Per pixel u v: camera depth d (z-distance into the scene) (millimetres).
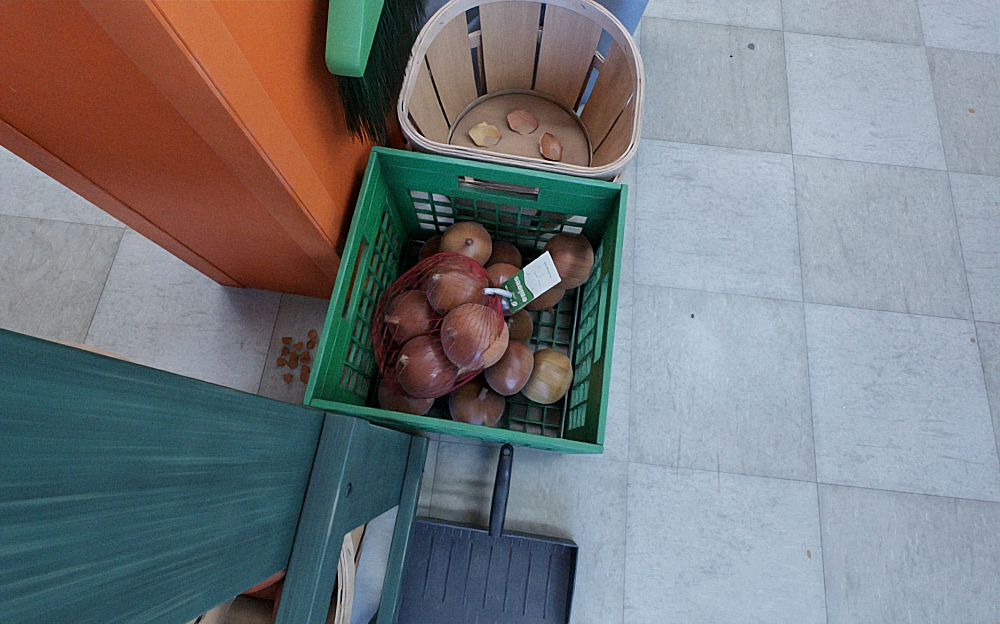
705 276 895
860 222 936
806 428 822
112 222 893
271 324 847
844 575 759
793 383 843
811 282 898
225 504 197
